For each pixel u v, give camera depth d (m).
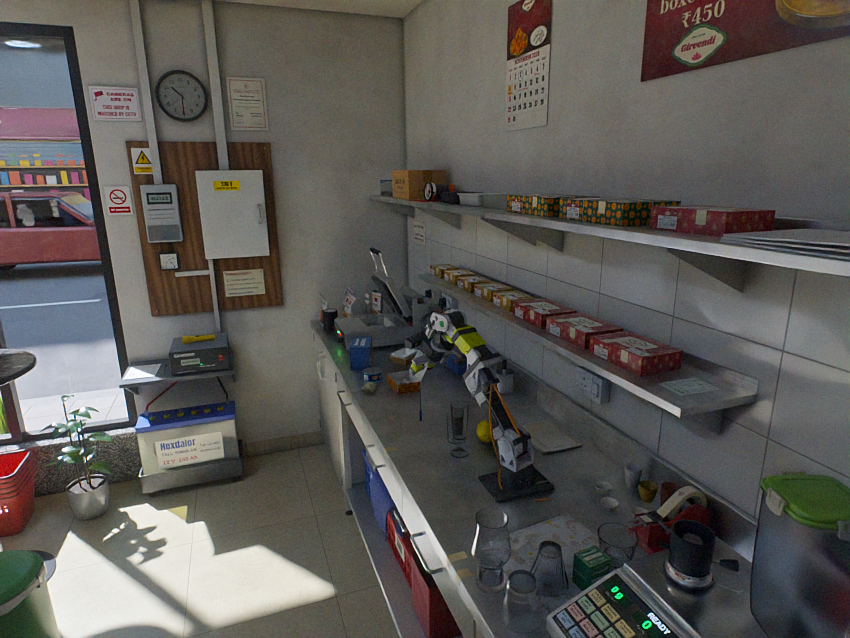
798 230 0.964
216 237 2.899
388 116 3.192
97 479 2.878
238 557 2.506
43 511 2.861
